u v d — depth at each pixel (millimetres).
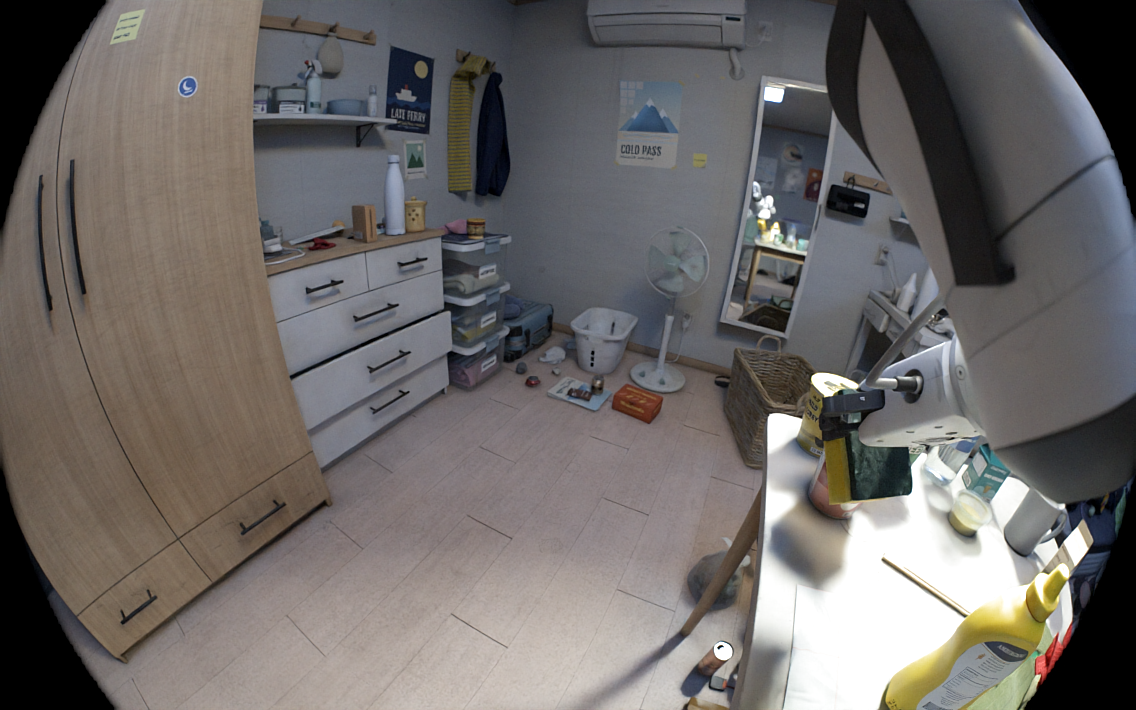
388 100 1465
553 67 2005
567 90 2032
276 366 854
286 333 992
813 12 1278
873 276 1666
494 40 1902
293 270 964
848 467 261
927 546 322
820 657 231
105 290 405
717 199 1919
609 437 1652
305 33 978
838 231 1681
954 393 146
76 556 287
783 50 1446
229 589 740
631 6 1512
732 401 1786
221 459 731
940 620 226
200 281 616
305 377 1051
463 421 1668
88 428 386
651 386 2030
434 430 1587
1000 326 53
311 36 1006
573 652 804
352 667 670
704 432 1724
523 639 828
